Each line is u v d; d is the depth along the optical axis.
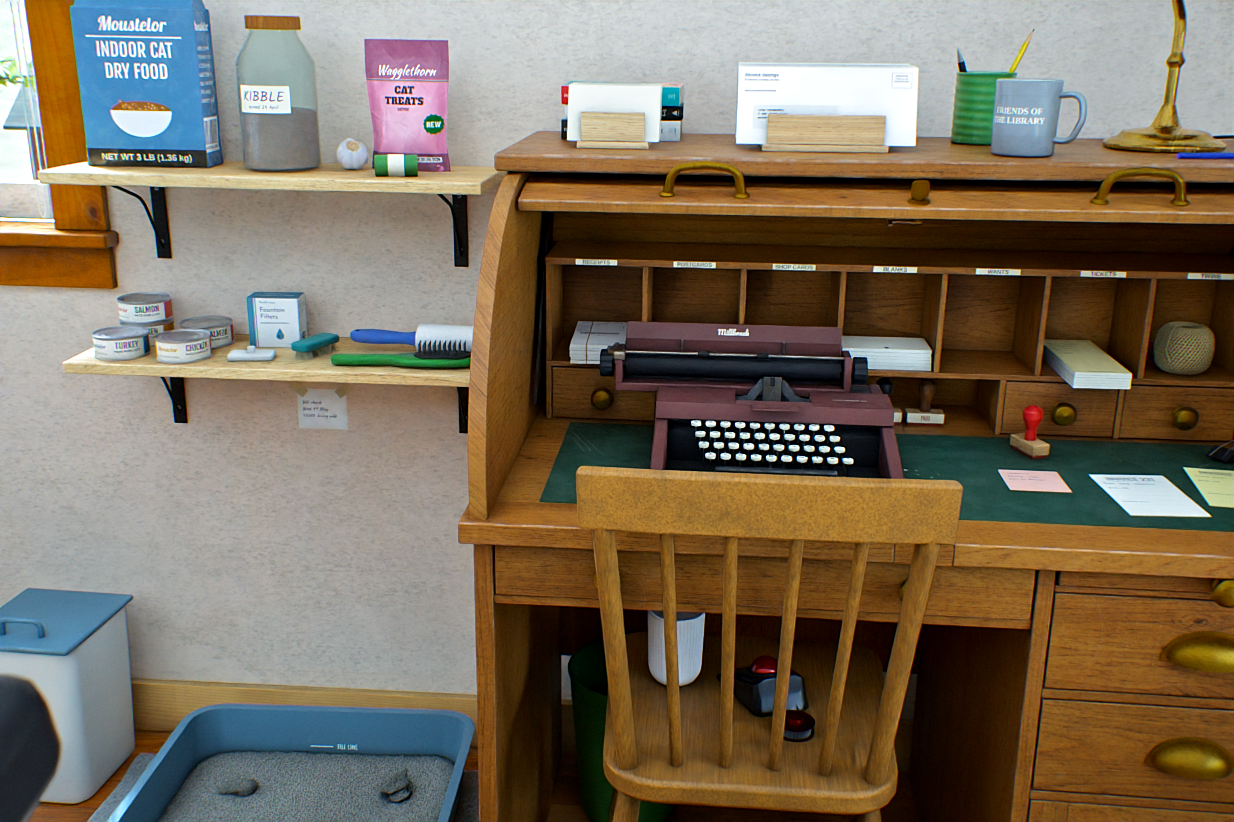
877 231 1.852
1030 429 1.690
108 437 2.240
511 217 1.551
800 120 1.655
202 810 2.061
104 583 2.329
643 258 1.761
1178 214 1.506
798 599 1.469
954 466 1.649
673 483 1.304
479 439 1.426
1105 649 1.454
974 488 1.570
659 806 2.108
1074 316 1.870
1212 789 1.495
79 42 1.890
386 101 1.922
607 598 1.384
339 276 2.115
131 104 1.910
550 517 1.462
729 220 1.849
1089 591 1.435
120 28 1.881
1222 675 1.451
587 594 1.491
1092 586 1.428
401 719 2.214
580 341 1.806
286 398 2.189
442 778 2.154
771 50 1.947
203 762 2.195
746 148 1.714
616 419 1.835
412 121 1.915
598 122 1.679
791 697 1.635
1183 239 1.823
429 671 2.327
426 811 2.065
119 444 2.243
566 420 1.827
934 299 1.781
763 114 1.673
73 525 2.299
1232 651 1.423
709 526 1.315
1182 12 1.692
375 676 2.340
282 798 2.095
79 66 1.901
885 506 1.296
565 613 2.218
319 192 2.075
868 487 1.288
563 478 1.588
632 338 1.702
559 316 1.887
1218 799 1.499
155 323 2.059
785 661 1.409
